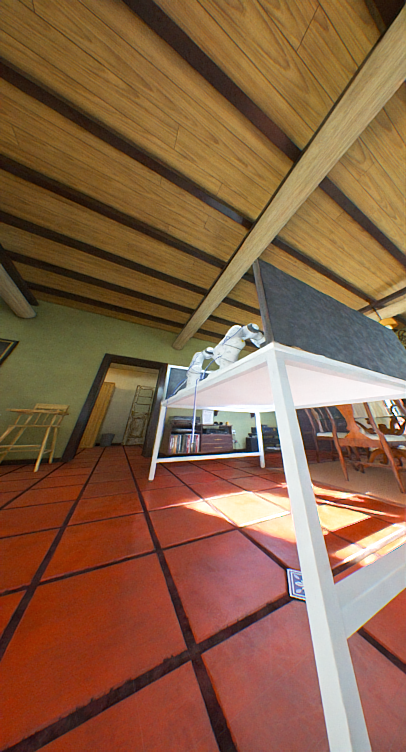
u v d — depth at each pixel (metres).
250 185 1.538
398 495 1.216
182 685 0.311
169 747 0.251
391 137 1.276
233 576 0.540
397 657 0.355
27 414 2.091
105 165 1.432
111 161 1.410
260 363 0.561
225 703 0.291
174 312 3.257
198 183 1.530
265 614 0.434
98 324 3.242
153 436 2.790
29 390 2.375
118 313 3.307
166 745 0.252
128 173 1.475
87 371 2.801
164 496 1.155
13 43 0.978
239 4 0.881
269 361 0.524
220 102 1.148
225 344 1.079
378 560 0.382
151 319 3.322
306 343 0.603
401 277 2.445
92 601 0.458
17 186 1.565
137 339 3.464
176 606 0.451
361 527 0.820
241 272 1.906
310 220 1.791
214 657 0.349
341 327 0.826
